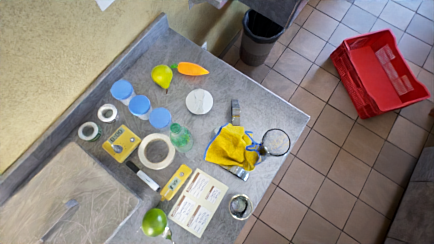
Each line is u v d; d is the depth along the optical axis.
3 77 0.472
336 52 1.751
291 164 1.575
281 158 0.724
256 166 0.713
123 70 0.757
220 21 1.311
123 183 0.620
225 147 0.679
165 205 0.668
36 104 0.577
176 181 0.670
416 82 1.593
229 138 0.688
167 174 0.693
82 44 0.588
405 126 1.698
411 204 1.360
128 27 0.695
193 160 0.709
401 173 1.596
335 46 1.866
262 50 1.535
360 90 1.746
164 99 0.760
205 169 0.703
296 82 1.754
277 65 1.788
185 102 0.761
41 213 0.570
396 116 1.717
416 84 1.596
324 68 1.802
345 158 1.606
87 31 0.577
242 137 0.722
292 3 0.977
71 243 0.555
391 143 1.657
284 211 1.487
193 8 0.962
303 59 1.816
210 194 0.682
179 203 0.670
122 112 0.740
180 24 0.950
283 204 1.499
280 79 1.755
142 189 0.677
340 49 1.702
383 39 1.740
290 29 1.890
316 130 1.653
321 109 1.702
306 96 1.726
